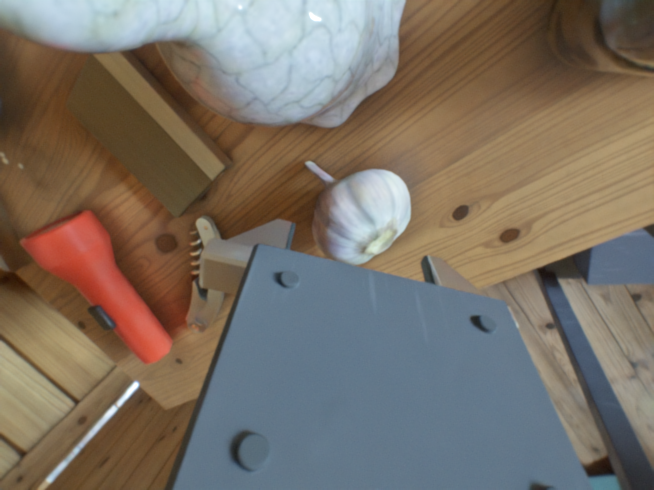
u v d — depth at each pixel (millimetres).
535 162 176
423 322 102
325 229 173
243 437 66
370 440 72
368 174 169
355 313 98
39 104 247
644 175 166
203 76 116
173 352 346
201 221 246
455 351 97
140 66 207
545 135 169
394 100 181
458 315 108
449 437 77
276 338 85
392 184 169
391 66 169
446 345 97
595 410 541
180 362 351
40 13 56
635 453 471
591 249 706
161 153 225
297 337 87
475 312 111
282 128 205
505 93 166
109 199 272
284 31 105
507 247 201
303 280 103
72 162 264
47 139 260
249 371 77
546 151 172
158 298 313
